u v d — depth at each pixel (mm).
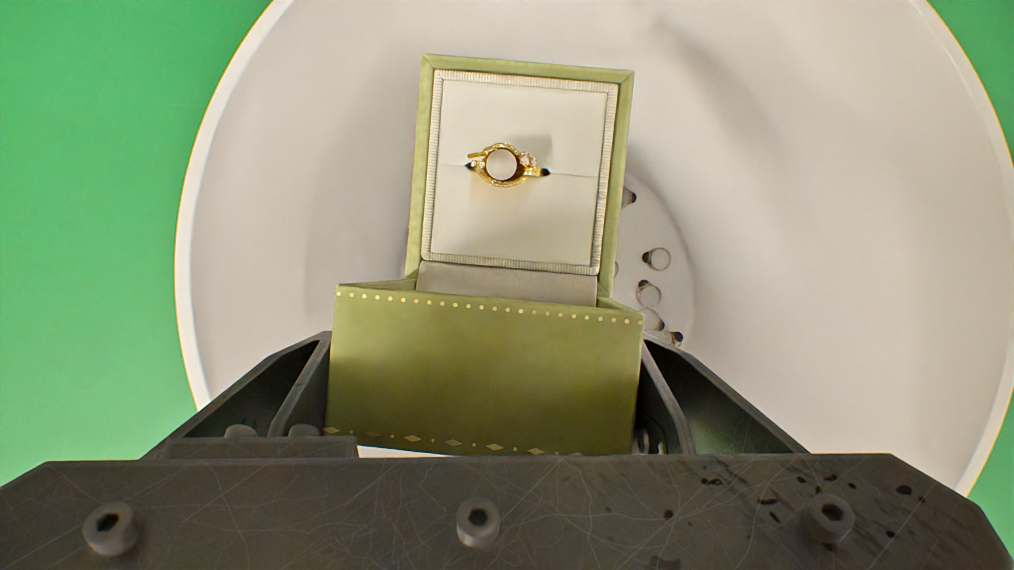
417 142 187
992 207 240
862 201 317
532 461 76
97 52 591
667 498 73
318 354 131
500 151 169
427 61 184
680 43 353
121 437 578
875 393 296
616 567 67
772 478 75
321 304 371
